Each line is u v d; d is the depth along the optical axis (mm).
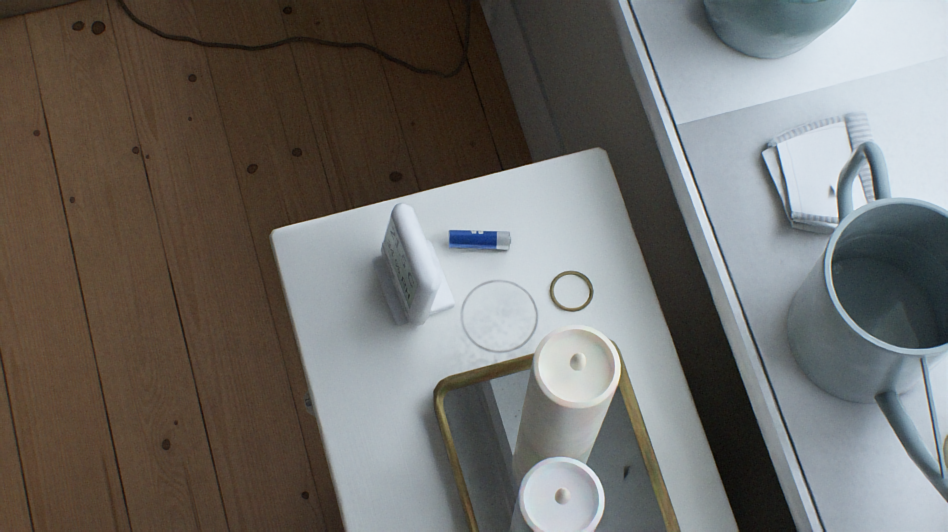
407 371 1178
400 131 2092
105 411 1944
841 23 1213
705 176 1164
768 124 1180
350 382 1174
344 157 2077
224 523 1896
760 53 1182
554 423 1055
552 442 1102
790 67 1198
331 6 2160
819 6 1094
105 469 1918
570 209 1228
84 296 1999
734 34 1162
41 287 2003
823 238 1147
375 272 1206
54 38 2135
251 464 1923
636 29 1209
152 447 1929
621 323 1194
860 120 1166
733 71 1196
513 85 2077
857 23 1214
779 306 1127
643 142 1536
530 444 1146
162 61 2125
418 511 1139
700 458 1157
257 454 1928
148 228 2035
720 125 1179
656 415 1168
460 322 1192
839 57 1202
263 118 2096
